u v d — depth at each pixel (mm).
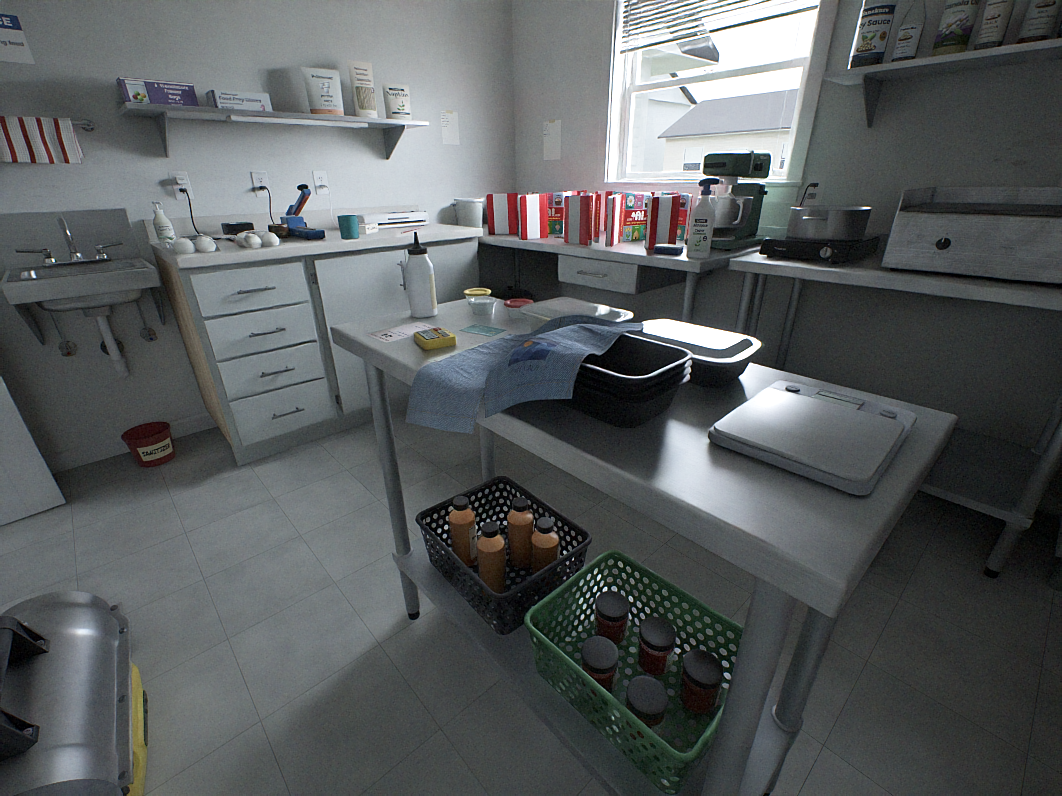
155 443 2139
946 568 1546
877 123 1824
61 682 886
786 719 871
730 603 1434
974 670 1230
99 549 1689
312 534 1742
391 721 1138
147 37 1922
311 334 2110
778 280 2251
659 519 492
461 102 2879
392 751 1078
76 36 1798
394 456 1168
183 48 2002
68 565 1620
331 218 2573
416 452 2251
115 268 1987
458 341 929
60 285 1694
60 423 2109
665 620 981
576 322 825
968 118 1646
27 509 1846
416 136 2762
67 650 937
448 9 2663
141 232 2093
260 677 1244
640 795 788
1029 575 1514
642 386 543
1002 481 1560
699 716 899
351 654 1300
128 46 1895
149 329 2158
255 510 1875
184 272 1757
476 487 1321
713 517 444
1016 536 1430
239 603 1463
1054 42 1317
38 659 903
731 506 457
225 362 1919
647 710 817
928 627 1348
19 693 849
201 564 1615
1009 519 1424
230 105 1997
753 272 1722
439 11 2635
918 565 1559
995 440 1796
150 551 1676
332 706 1173
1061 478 1741
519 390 614
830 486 483
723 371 677
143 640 1350
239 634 1363
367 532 1748
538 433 601
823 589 383
